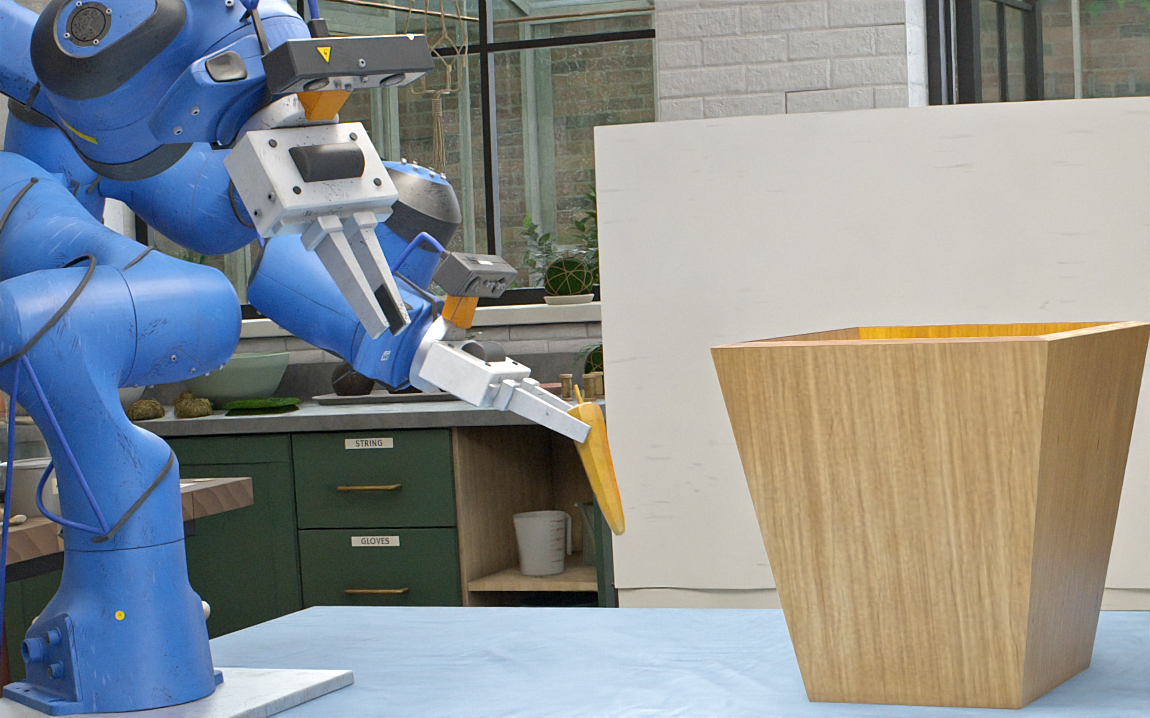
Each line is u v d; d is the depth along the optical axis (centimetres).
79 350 192.9
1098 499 204.7
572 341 551.6
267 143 147.3
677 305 323.4
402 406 522.6
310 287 201.8
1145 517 313.2
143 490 198.8
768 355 191.6
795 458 193.9
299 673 215.3
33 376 190.2
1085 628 208.5
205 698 204.2
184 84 143.8
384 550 513.0
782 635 235.1
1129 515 313.9
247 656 233.6
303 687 208.1
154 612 200.4
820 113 314.4
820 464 193.3
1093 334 194.3
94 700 198.7
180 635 202.7
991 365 185.6
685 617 248.5
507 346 555.9
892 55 523.0
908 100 523.6
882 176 313.8
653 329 324.8
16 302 189.8
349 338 202.1
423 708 203.6
